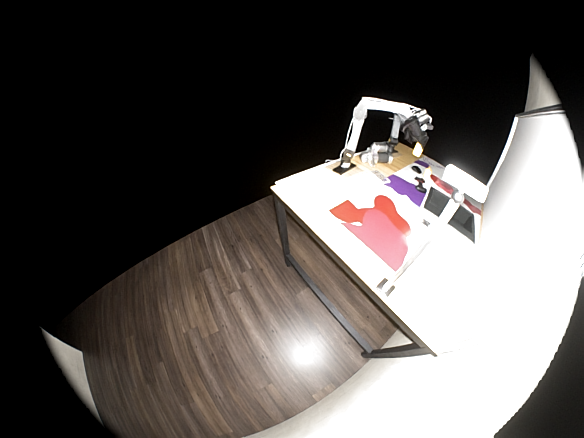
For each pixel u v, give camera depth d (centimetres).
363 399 46.8
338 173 100.7
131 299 111.6
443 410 12.2
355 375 84.8
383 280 52.9
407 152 139.0
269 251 166.8
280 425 57.3
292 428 48.0
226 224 192.3
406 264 39.0
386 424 21.6
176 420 41.6
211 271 148.5
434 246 62.9
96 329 65.4
